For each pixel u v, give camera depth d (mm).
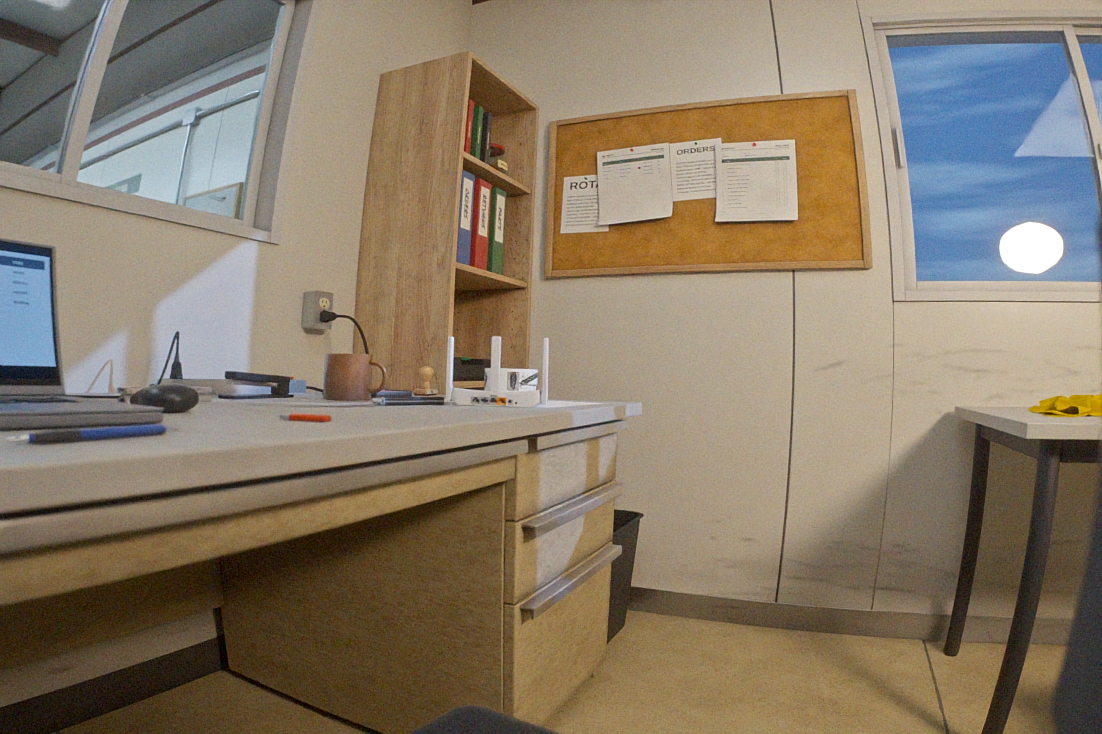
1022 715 914
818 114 1512
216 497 392
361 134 1572
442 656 887
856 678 1180
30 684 765
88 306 938
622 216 1720
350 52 1495
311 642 1005
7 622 711
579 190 1789
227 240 1214
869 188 1472
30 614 749
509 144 1888
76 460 289
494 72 1612
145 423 499
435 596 895
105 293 967
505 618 848
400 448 557
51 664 810
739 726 1017
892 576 1403
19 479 256
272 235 1318
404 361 1513
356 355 1031
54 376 584
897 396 1431
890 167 1442
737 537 1577
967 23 1359
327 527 521
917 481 1398
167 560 373
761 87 1593
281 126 1331
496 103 1812
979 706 981
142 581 950
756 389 1579
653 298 1704
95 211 934
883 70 1471
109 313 977
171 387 625
